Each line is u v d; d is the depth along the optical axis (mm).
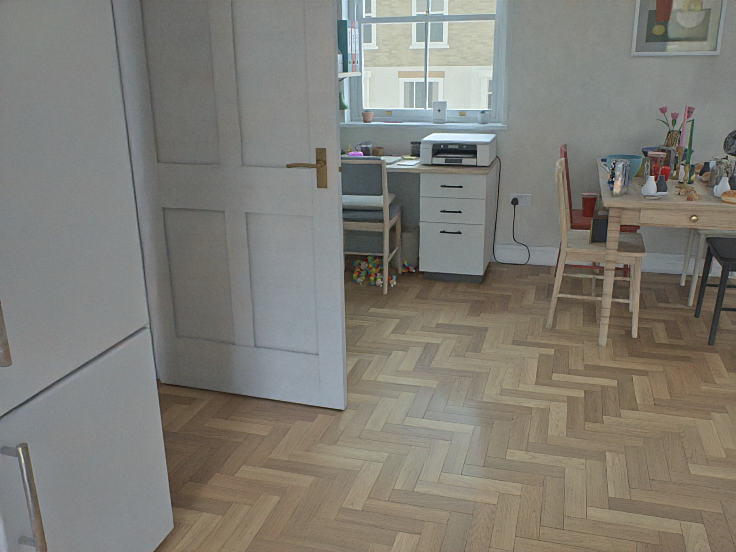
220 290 2875
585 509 2217
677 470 2417
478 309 3971
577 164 4538
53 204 1503
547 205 4671
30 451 1490
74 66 1535
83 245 1607
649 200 3169
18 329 1432
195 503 2272
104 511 1756
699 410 2820
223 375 2984
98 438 1712
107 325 1714
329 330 2754
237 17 2500
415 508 2233
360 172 4060
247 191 2682
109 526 1781
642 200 3171
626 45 4249
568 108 4450
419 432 2683
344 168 4072
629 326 3694
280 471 2442
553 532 2112
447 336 3595
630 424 2720
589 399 2921
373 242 5084
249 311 2845
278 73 2515
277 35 2474
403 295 4219
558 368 3213
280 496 2303
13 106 1376
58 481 1583
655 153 3718
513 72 4477
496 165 4684
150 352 1904
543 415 2796
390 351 3421
